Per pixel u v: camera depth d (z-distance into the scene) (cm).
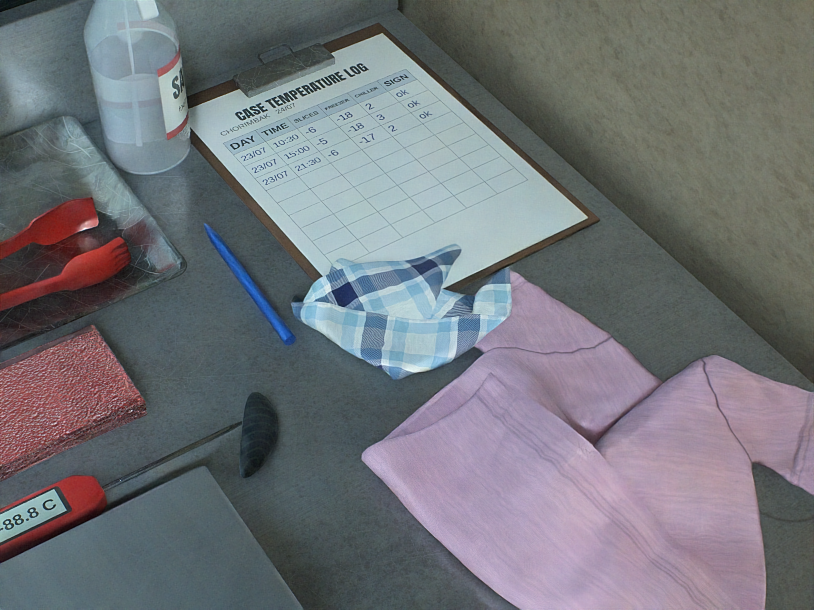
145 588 82.1
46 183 114.1
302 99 121.9
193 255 109.1
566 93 120.9
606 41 112.8
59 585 82.2
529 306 104.9
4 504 92.8
